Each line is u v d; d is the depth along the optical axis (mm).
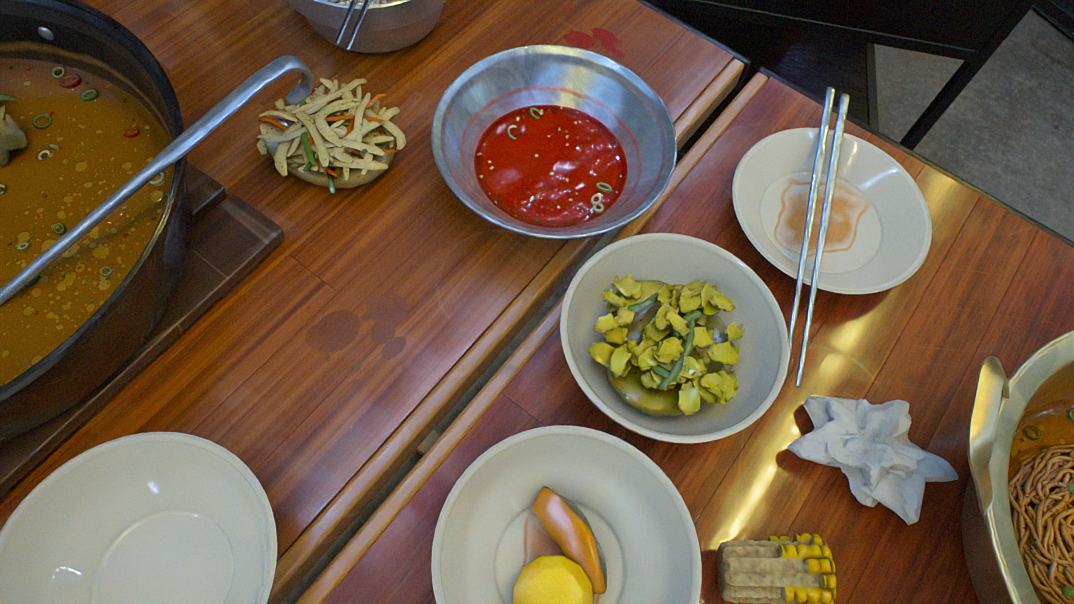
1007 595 327
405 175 467
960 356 432
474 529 351
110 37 396
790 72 1398
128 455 341
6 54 428
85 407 368
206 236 418
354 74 504
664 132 452
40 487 322
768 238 453
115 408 384
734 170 486
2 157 393
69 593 331
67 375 326
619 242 402
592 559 342
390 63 511
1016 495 364
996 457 328
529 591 338
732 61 535
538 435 350
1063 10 1655
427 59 515
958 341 437
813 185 454
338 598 348
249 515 345
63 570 333
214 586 342
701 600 359
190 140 346
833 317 439
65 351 305
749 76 1386
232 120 478
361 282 429
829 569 334
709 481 387
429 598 351
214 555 349
